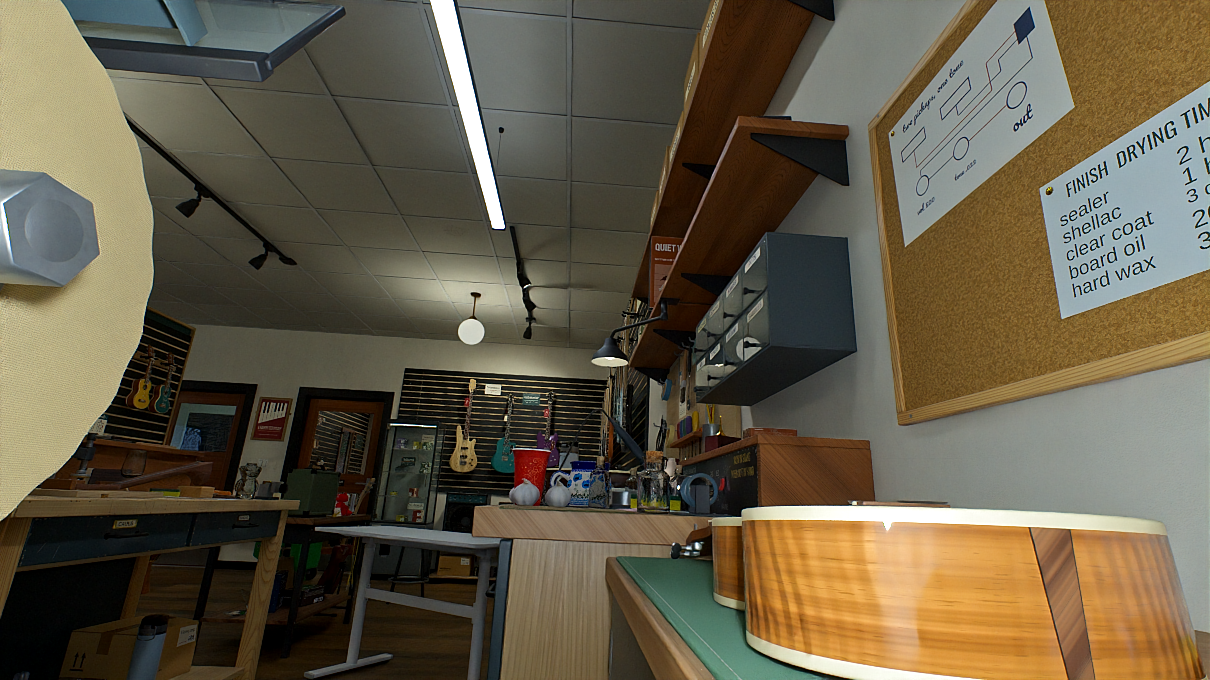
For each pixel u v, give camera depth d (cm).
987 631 21.2
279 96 290.1
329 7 34.1
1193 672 22.0
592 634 81.4
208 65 26.1
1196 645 23.1
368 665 309.1
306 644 344.7
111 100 23.4
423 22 239.7
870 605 22.6
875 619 22.4
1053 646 20.9
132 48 25.9
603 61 256.7
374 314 639.0
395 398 703.0
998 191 65.8
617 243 435.5
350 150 333.1
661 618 37.5
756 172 120.4
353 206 398.6
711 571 63.3
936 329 75.6
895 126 89.0
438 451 683.9
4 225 14.3
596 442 702.8
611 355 206.6
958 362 70.8
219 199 396.8
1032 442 60.1
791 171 119.5
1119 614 21.6
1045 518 22.5
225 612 330.7
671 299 195.1
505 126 304.8
